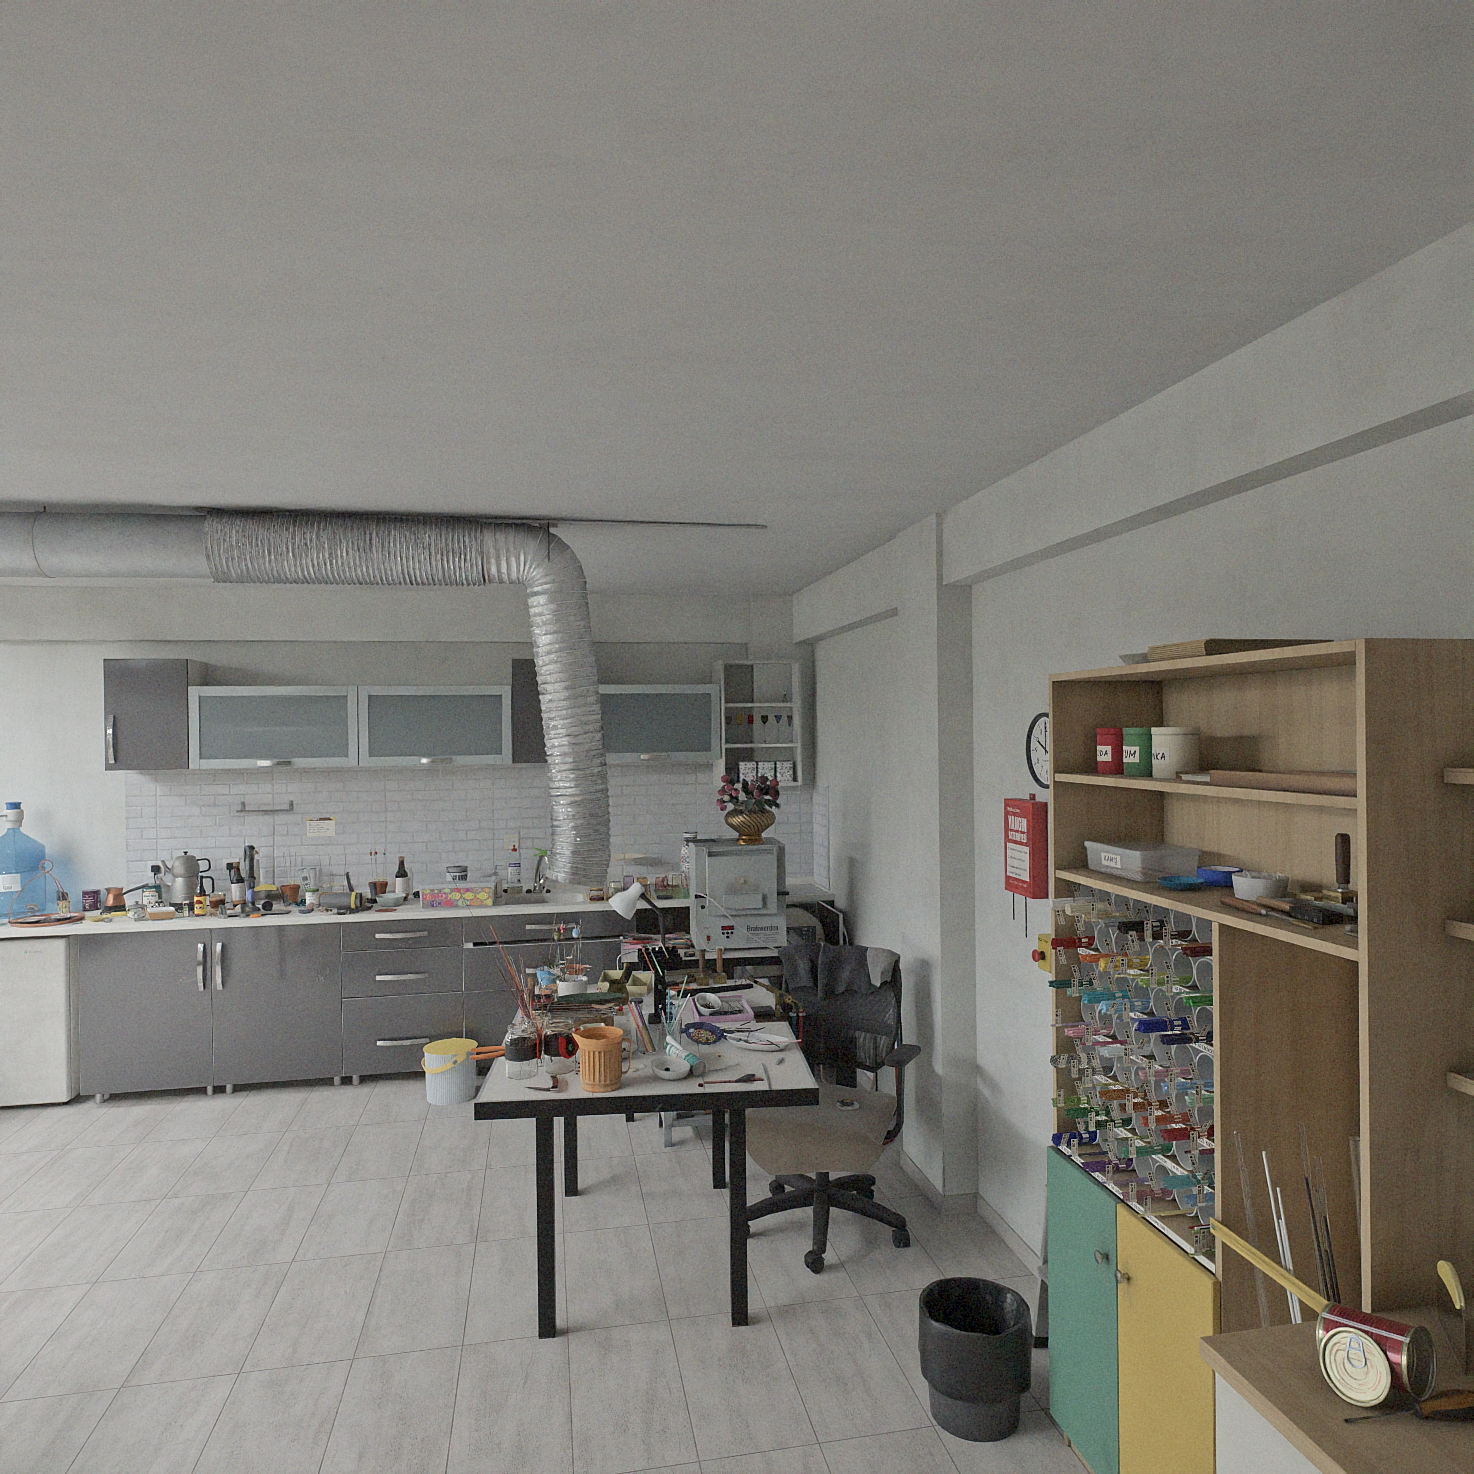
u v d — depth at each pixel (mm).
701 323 1987
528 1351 2964
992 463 3071
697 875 4852
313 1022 5109
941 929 3768
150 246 1648
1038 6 1123
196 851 5551
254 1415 2699
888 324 2003
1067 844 2541
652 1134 4546
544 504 3553
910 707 4044
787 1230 3661
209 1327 3103
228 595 5493
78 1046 5064
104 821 5469
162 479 3144
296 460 2945
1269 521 2237
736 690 5998
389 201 1518
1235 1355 1468
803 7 1120
